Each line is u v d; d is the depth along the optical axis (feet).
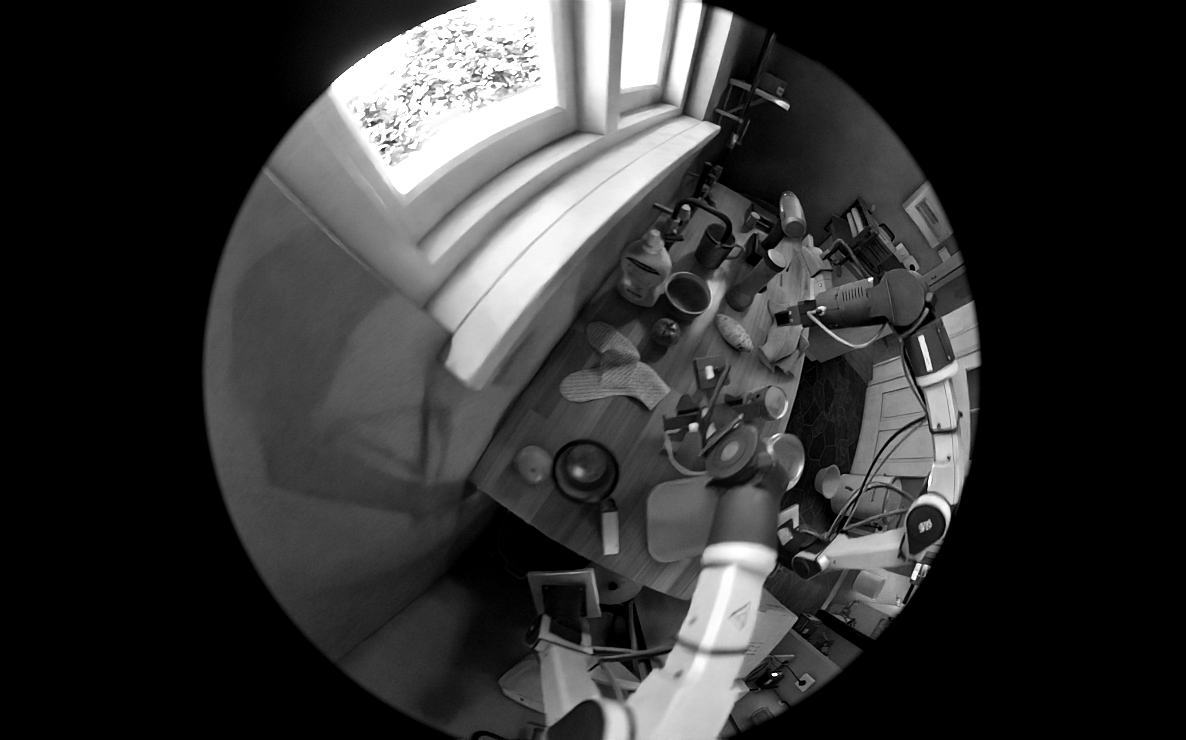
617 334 1.603
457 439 1.020
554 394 1.514
